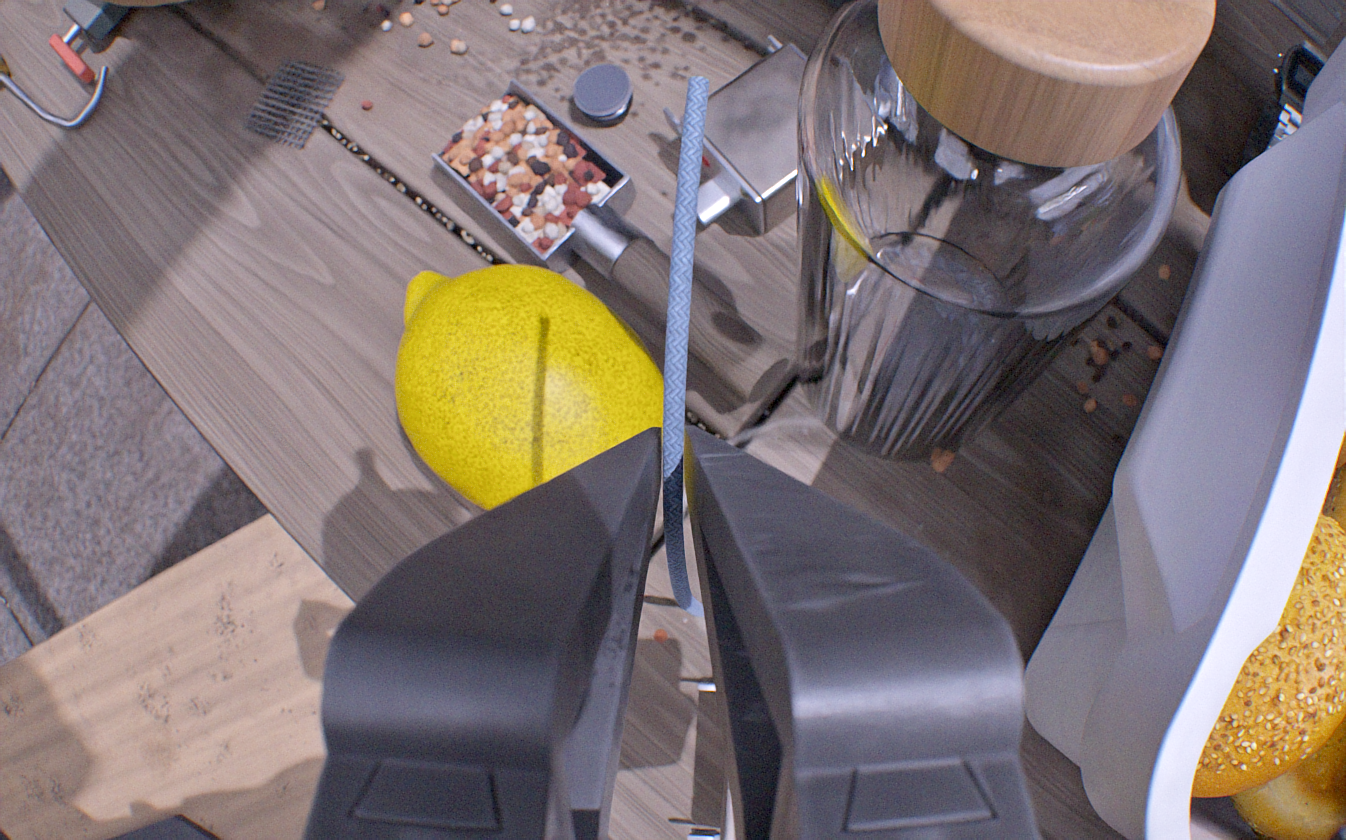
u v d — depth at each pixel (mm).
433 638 73
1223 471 156
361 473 337
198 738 458
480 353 261
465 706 70
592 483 115
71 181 393
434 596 81
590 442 261
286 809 443
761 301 329
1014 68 107
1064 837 273
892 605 78
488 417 258
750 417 323
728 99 315
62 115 406
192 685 465
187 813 449
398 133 366
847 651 72
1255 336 162
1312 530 116
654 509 140
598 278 339
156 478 1297
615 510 105
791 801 71
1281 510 118
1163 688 137
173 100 392
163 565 1265
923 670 70
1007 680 70
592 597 86
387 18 381
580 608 80
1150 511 165
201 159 381
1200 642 133
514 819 67
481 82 366
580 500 108
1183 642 141
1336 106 164
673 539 144
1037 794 278
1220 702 113
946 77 119
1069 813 275
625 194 330
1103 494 298
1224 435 159
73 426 1343
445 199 356
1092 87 105
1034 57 104
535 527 99
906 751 70
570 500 108
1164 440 170
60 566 1293
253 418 348
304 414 345
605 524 101
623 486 114
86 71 383
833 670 71
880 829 65
